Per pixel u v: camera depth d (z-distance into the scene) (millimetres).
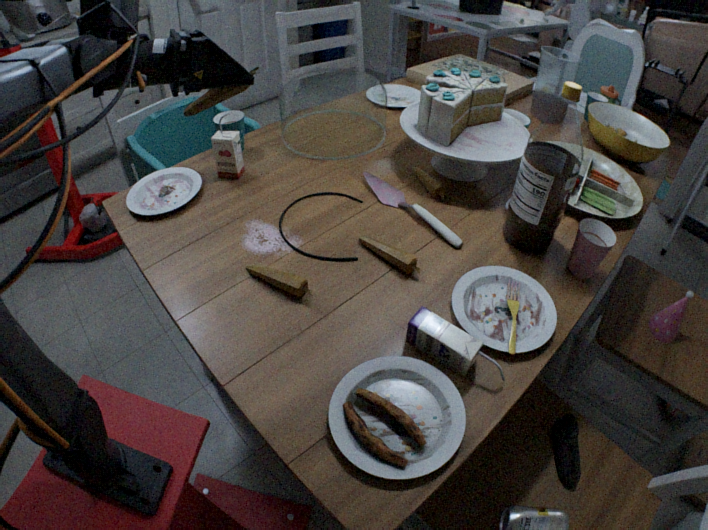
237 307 668
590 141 1118
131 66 381
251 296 685
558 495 701
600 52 1504
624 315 1023
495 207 862
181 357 1445
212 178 926
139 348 1461
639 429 1035
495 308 670
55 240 1887
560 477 720
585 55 1558
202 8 2177
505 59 3931
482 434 520
